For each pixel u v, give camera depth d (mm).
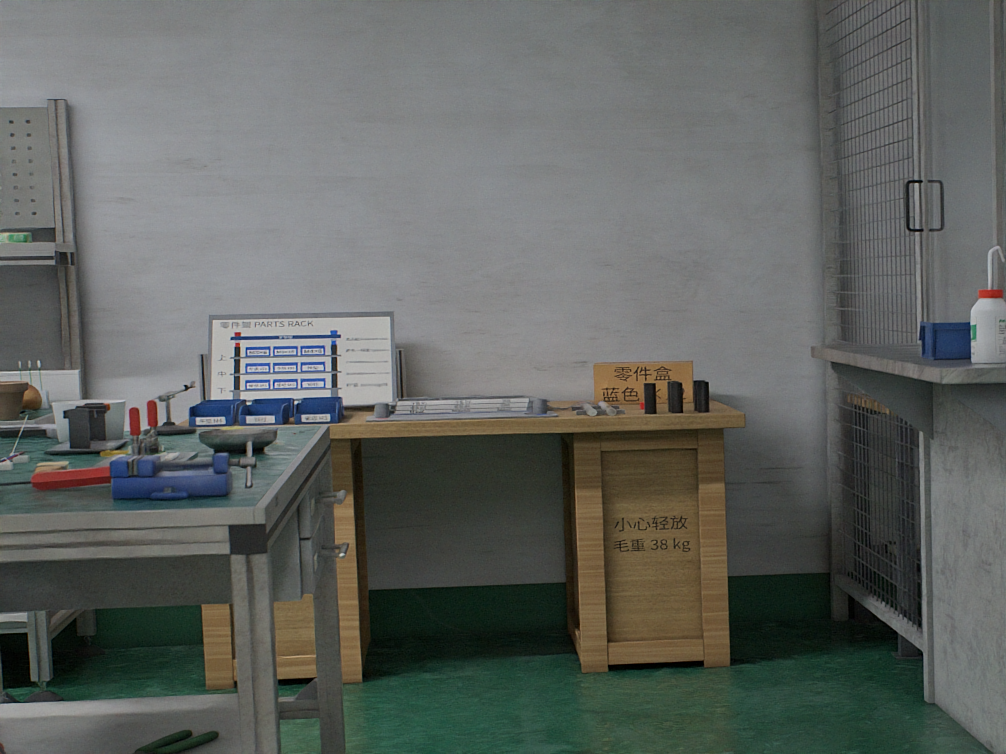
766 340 5682
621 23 5536
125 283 5418
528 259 5564
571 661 5210
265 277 5469
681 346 5649
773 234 5655
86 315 5412
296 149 5446
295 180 5454
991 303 3448
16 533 2372
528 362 5593
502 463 5611
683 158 5597
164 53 5373
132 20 5353
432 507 5595
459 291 5546
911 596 4851
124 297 5421
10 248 5069
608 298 5607
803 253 5672
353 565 4946
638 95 5562
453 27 5473
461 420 4882
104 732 3452
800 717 4505
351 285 5503
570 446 5126
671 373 5394
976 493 4181
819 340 5704
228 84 5404
